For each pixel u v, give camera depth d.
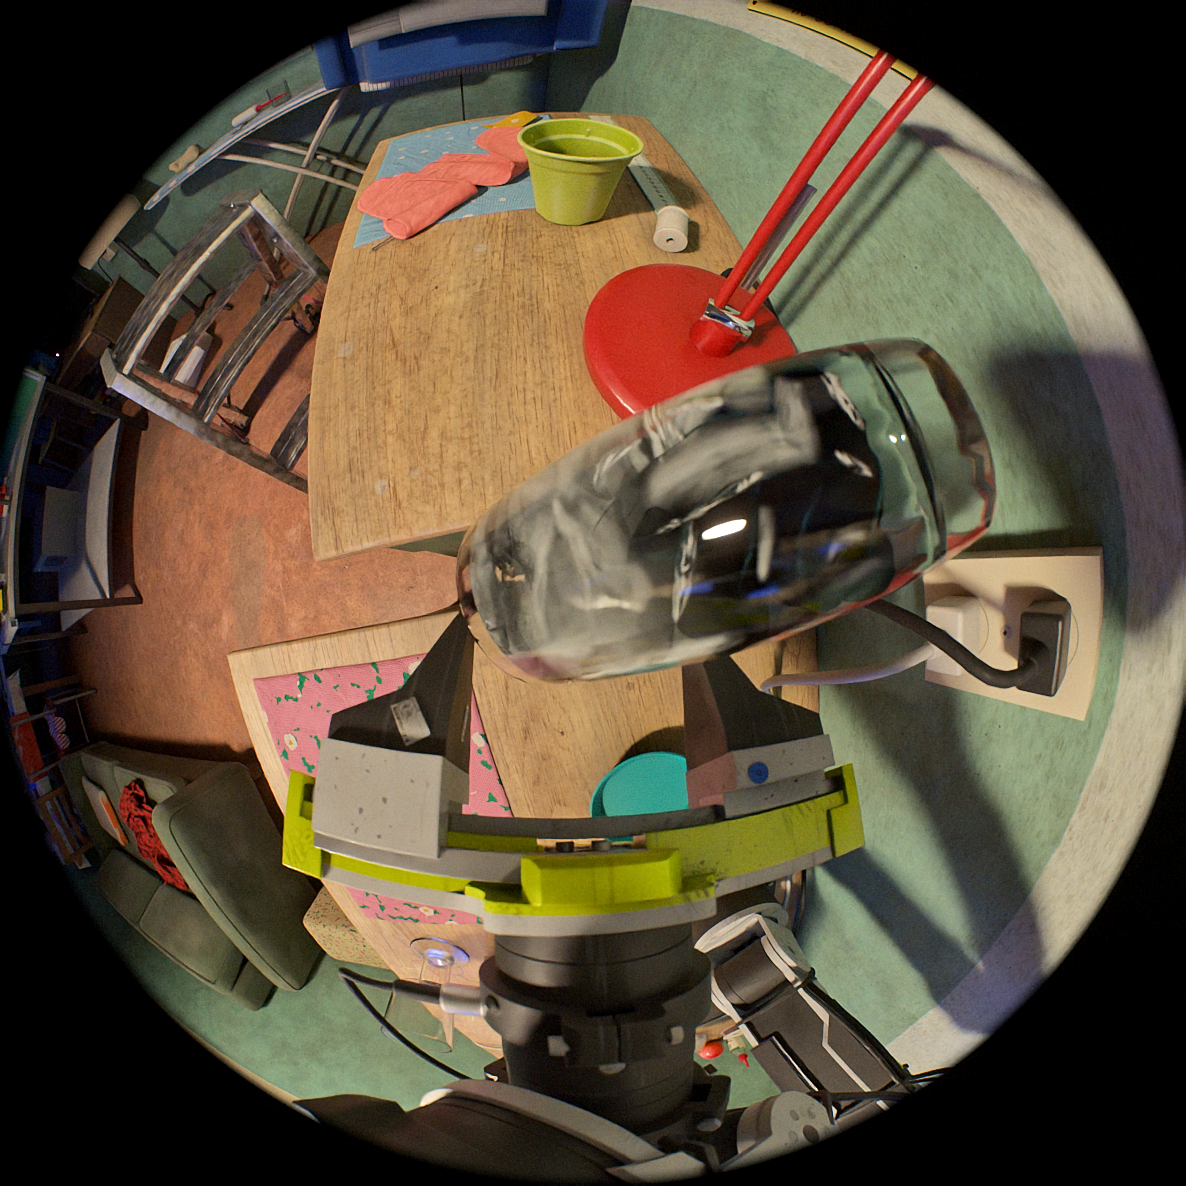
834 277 0.167
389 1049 0.288
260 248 0.349
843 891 0.236
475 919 0.262
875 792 0.220
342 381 0.199
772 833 0.088
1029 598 0.082
